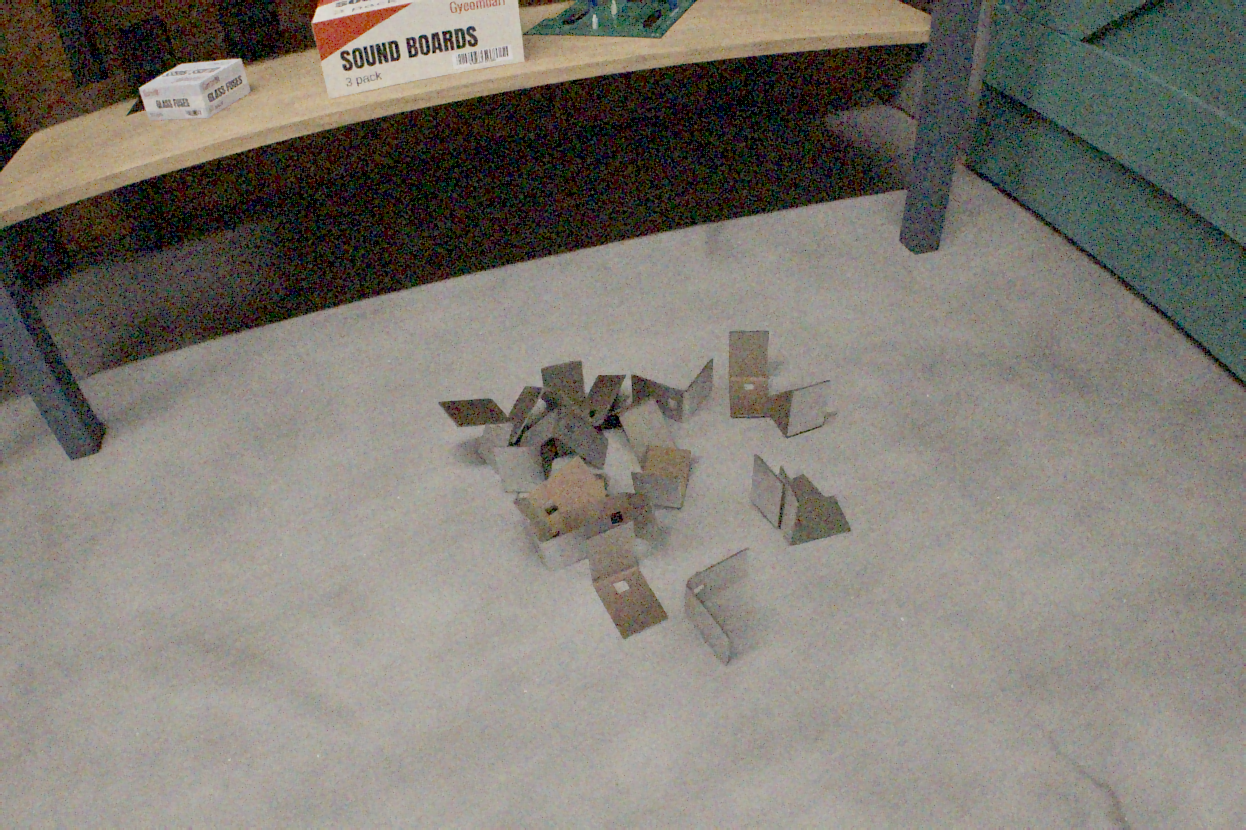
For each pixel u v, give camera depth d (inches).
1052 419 29.43
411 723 21.44
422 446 29.90
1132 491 26.38
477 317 36.01
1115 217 35.34
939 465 27.97
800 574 24.83
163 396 33.01
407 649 23.30
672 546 25.93
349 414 31.46
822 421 29.47
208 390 33.14
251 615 24.24
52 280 42.43
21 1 33.69
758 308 35.57
